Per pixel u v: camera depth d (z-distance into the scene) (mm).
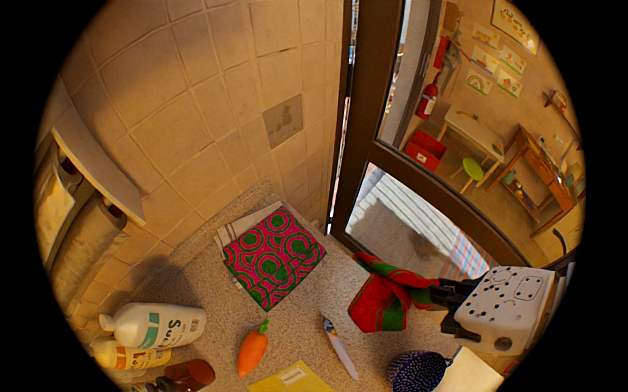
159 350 182
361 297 307
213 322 278
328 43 301
